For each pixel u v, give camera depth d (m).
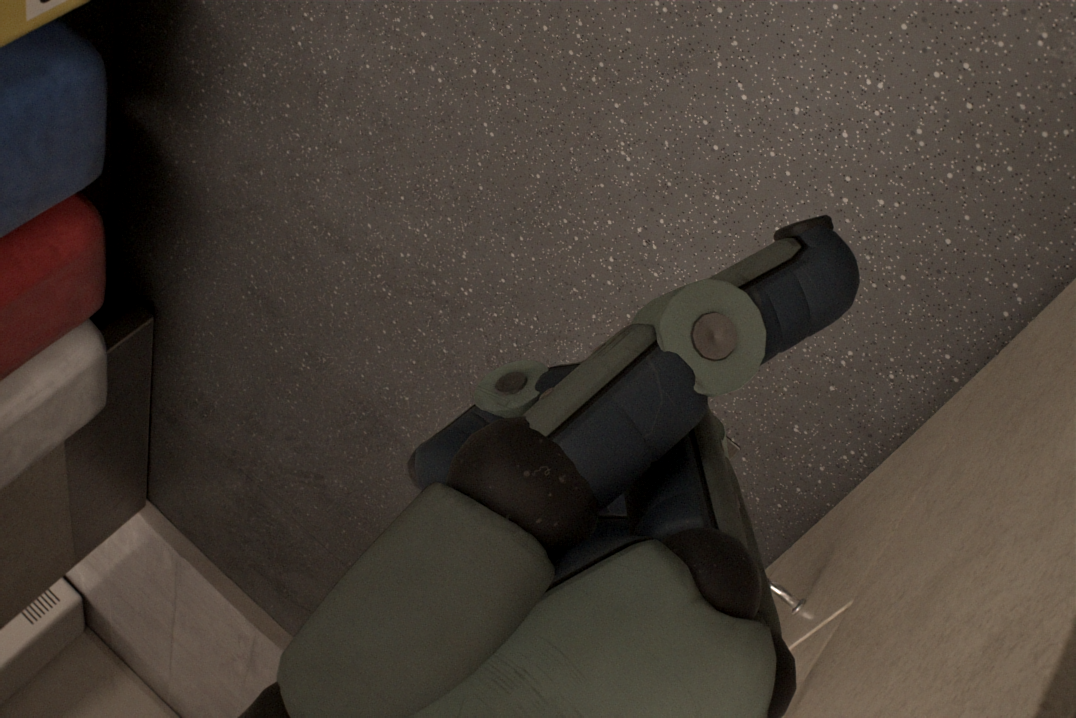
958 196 1.114
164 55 1.802
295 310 2.001
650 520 0.142
